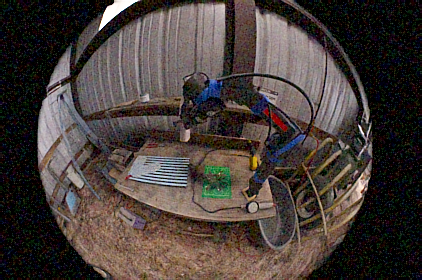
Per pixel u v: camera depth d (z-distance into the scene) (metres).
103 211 0.704
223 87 0.184
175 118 1.002
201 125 1.021
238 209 0.434
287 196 0.798
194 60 0.641
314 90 0.489
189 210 0.431
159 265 0.394
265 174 0.338
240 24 0.258
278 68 0.524
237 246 0.677
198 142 0.872
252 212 0.371
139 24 0.281
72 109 0.353
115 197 0.992
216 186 0.552
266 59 0.507
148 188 0.503
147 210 0.994
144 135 1.213
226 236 0.807
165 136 0.876
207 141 0.852
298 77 0.495
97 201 0.775
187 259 0.542
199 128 1.053
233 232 0.843
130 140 1.326
